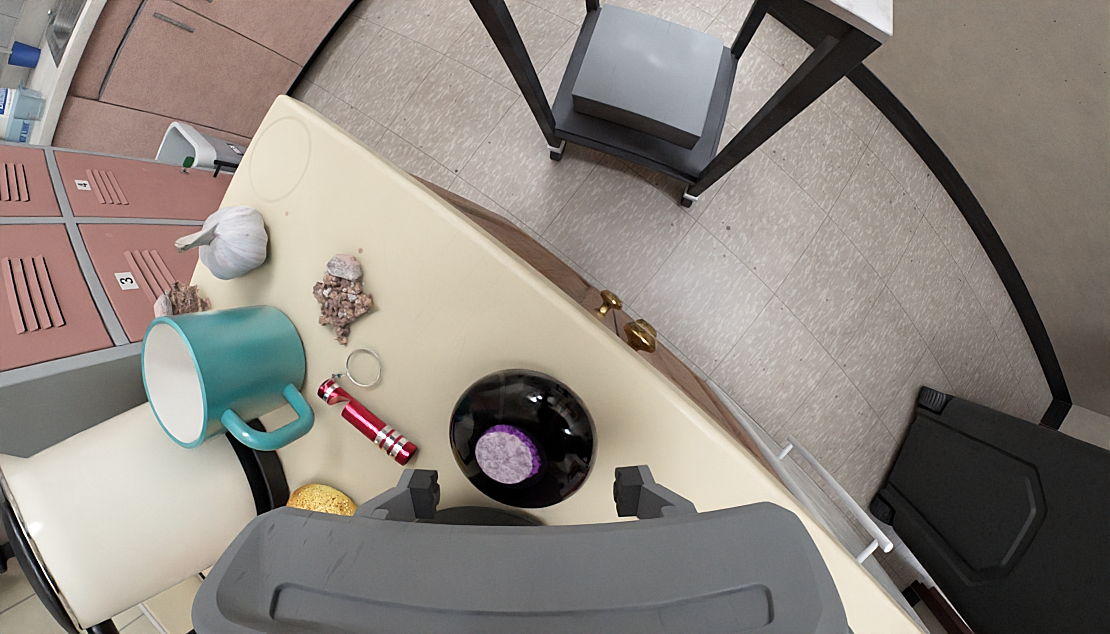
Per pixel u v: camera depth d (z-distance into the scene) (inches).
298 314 10.56
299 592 3.80
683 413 8.37
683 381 22.44
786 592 3.08
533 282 8.85
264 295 10.83
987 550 14.99
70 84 18.89
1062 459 10.15
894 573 35.47
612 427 8.82
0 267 8.26
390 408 10.19
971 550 16.86
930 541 22.84
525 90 24.85
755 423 36.56
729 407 31.08
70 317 10.50
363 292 9.91
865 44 6.64
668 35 25.93
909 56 20.04
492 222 28.96
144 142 31.19
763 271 38.01
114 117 25.57
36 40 18.97
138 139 30.18
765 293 38.28
